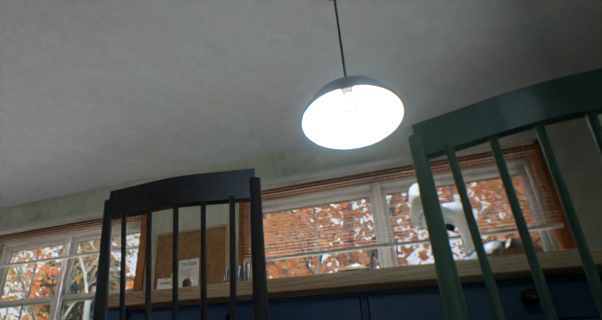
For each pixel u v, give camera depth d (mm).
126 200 1242
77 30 2814
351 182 3217
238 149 3601
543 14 2477
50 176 4121
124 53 2927
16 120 3540
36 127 3588
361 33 2665
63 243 4004
